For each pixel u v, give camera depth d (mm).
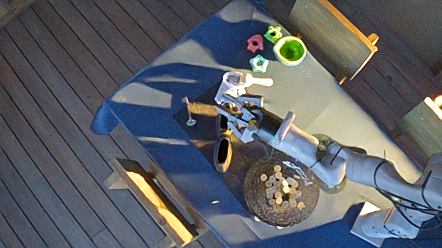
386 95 2389
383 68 2433
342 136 1536
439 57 2293
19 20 2548
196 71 1607
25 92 2418
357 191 1484
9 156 2318
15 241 2193
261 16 1664
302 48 1555
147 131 1547
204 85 1592
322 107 1566
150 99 1580
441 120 1448
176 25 2515
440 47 2222
